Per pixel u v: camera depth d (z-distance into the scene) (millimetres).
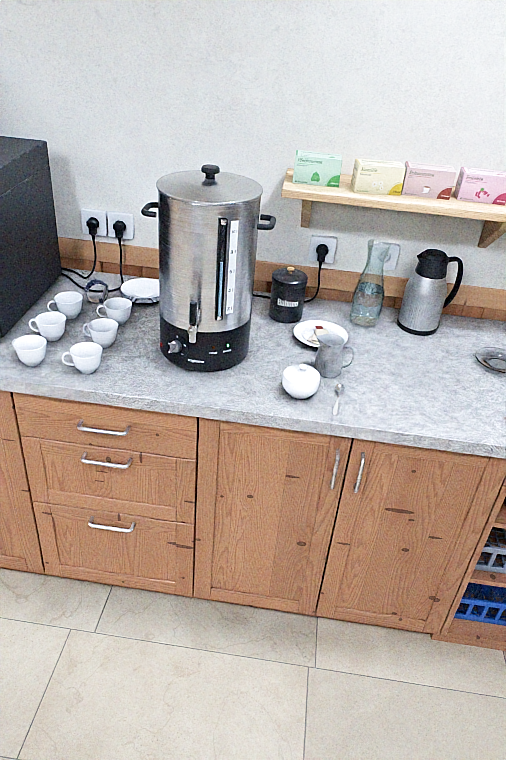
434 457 1548
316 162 1689
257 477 1670
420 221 1900
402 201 1658
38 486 1791
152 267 2096
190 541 1842
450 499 1627
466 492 1607
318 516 1716
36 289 1859
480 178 1666
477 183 1675
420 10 1595
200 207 1373
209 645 1963
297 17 1638
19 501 1838
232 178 1471
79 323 1806
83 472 1744
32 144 1751
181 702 1806
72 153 1917
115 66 1762
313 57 1686
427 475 1591
